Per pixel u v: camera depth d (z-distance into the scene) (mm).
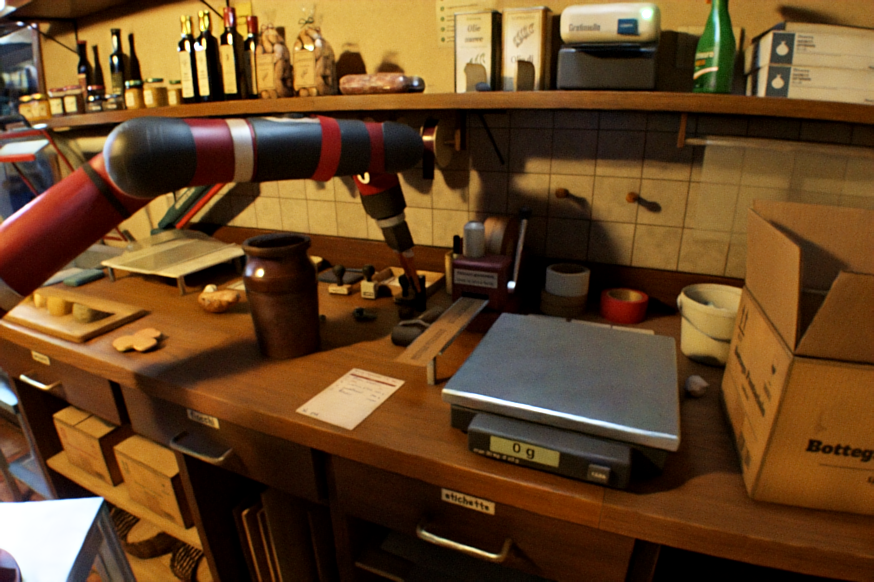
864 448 481
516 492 595
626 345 772
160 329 1011
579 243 1144
